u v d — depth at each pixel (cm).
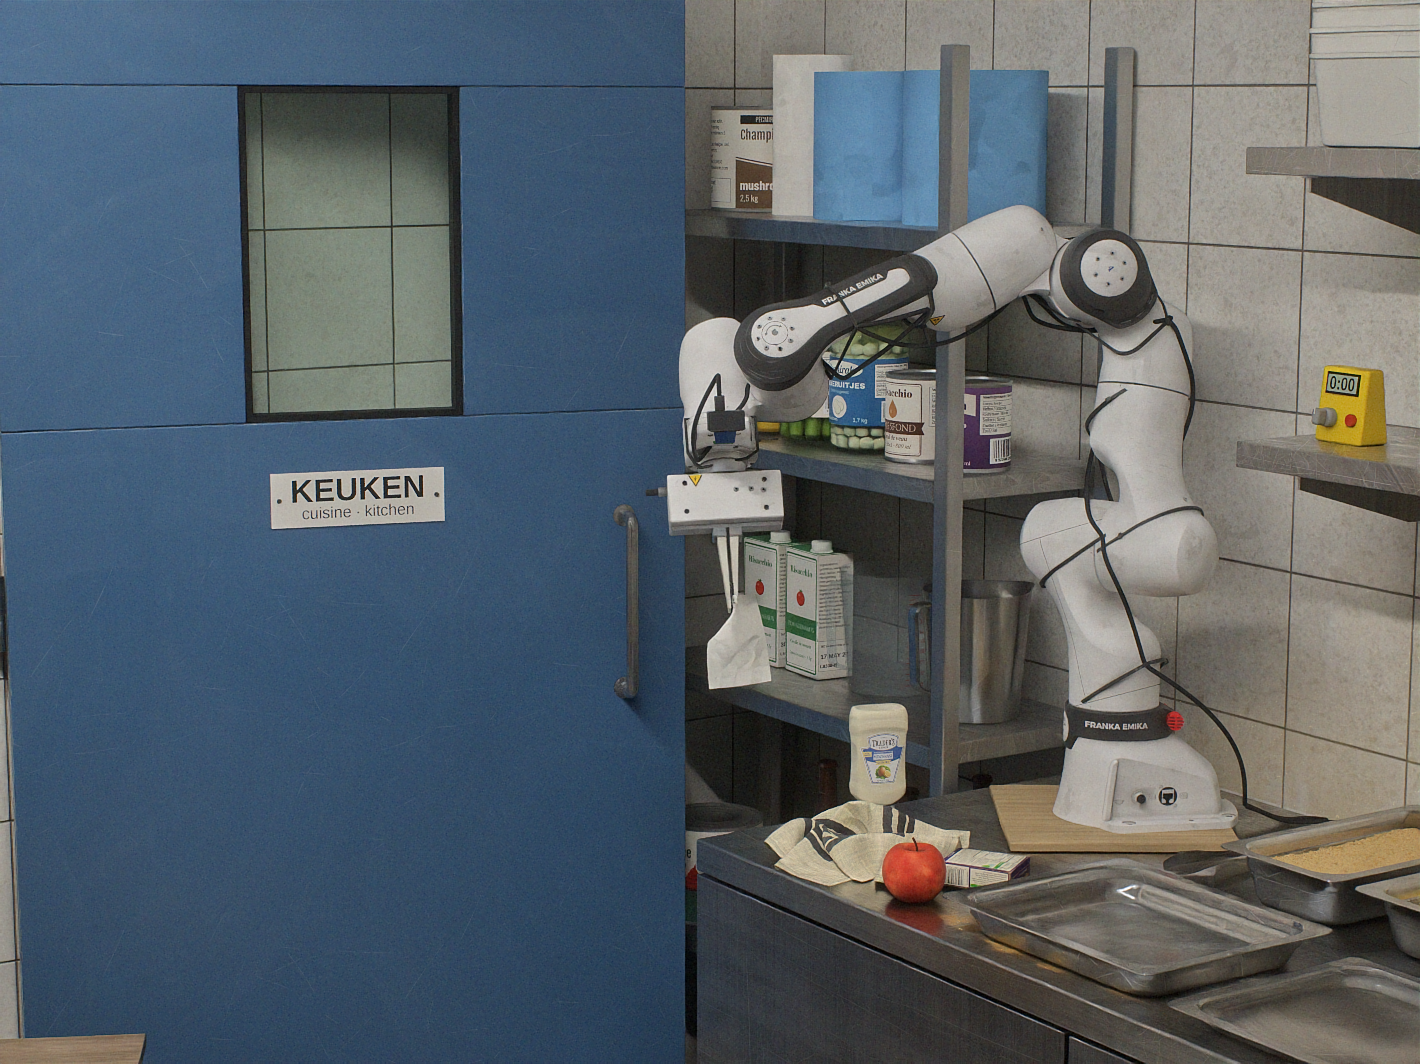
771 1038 314.1
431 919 380.8
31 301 350.5
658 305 377.7
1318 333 327.4
